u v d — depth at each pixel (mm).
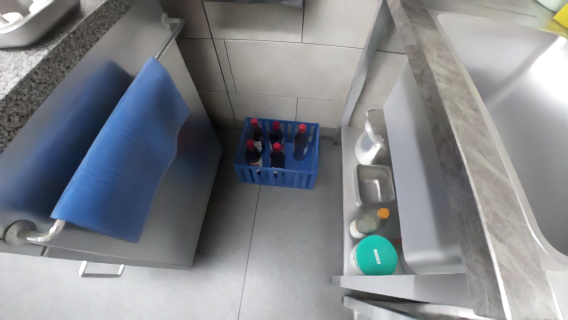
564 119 403
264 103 1140
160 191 624
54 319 847
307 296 928
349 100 981
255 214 1112
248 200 1148
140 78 407
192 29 800
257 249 1027
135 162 397
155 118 440
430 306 720
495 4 462
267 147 1299
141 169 419
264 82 1012
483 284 193
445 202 341
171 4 717
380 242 739
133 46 452
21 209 269
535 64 466
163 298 913
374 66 864
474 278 205
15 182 260
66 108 323
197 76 1015
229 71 973
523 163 492
